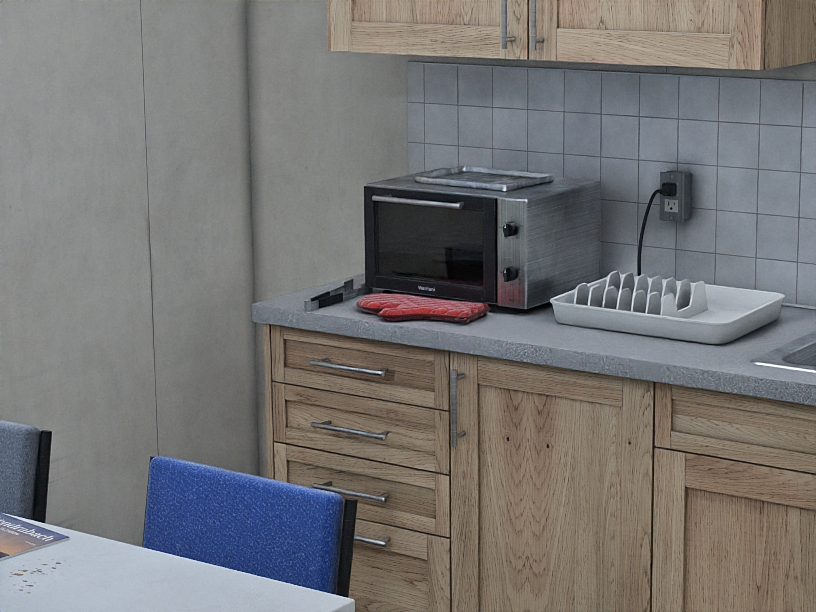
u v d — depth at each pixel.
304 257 5.093
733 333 3.960
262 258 5.177
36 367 4.579
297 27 4.971
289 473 4.480
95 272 4.707
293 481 4.478
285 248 5.125
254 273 5.203
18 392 4.541
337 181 4.984
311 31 4.947
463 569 4.226
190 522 3.422
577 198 4.348
